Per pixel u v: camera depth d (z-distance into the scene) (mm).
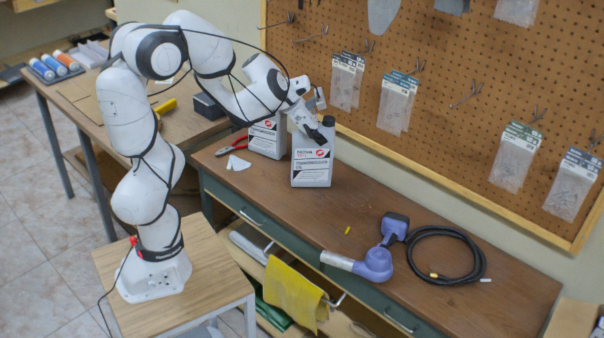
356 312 1705
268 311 2021
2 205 2597
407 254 1370
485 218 1414
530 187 1236
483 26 1138
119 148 1021
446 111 1322
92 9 4313
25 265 2256
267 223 1591
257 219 1625
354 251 1386
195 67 1094
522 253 1370
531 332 1170
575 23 1001
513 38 1098
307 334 1946
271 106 1278
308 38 1450
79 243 2411
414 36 1288
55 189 2745
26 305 2063
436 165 1428
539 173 1200
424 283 1299
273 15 1628
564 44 1017
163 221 1146
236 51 1895
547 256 1312
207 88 1175
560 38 1018
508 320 1202
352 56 1355
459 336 1160
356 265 1275
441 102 1324
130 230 2516
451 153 1372
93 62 2196
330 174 1581
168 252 1219
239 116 1290
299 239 1499
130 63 954
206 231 1473
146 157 1106
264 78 1261
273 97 1256
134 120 989
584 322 1077
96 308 2093
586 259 1225
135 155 1034
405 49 1327
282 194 1577
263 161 1719
